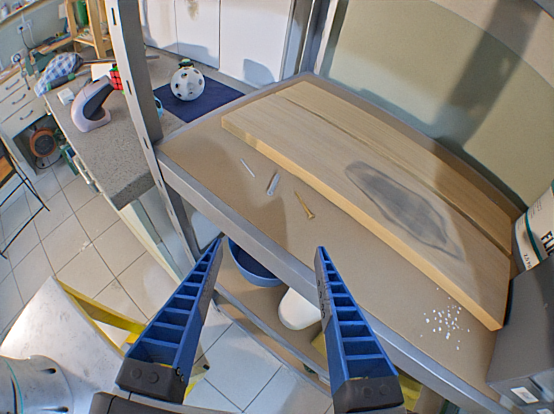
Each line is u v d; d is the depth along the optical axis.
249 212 0.241
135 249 1.161
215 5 0.429
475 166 0.375
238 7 0.405
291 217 0.244
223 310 0.931
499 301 0.193
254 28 0.424
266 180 0.268
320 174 0.260
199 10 0.463
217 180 0.260
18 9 0.521
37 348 0.271
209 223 0.622
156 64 0.580
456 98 0.329
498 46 0.216
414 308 0.202
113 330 0.914
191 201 0.279
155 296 1.044
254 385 0.886
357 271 0.219
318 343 0.489
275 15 0.377
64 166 1.412
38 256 1.016
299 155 0.273
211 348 0.954
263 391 0.875
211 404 0.815
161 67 0.568
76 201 1.265
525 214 0.255
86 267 1.053
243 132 0.291
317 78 0.453
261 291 0.593
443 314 0.200
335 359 0.094
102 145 0.369
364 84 0.435
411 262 0.229
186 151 0.281
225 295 0.576
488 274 0.212
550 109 0.200
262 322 0.549
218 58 0.543
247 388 0.875
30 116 1.041
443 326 0.193
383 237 0.238
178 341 0.099
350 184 0.257
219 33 0.486
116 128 0.398
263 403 0.845
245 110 0.315
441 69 0.316
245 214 0.239
